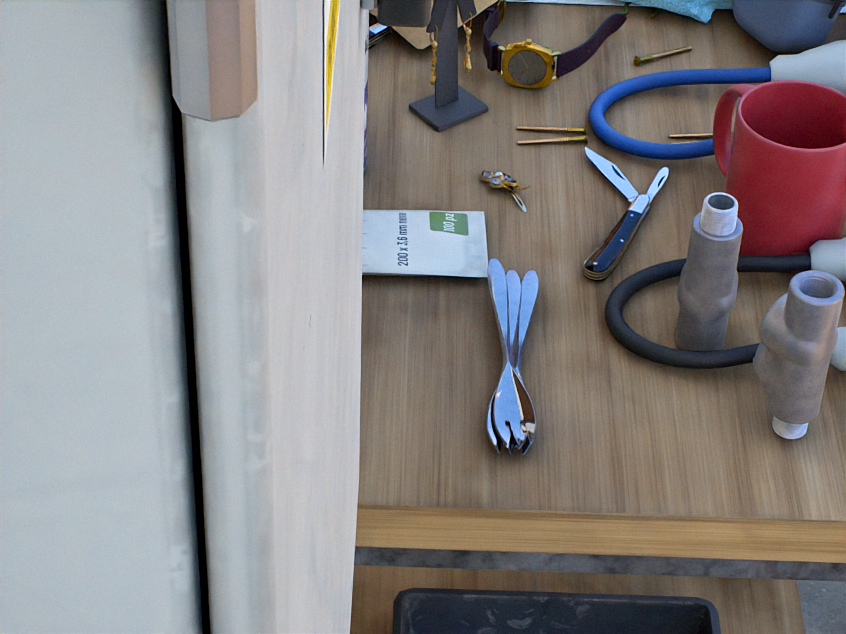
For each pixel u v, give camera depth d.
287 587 0.396
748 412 1.198
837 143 1.310
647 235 1.329
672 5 1.528
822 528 1.135
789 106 1.313
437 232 1.306
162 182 0.298
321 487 0.539
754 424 1.190
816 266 1.274
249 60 0.275
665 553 1.149
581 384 1.212
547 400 1.200
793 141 1.330
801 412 1.159
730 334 1.253
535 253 1.311
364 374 1.213
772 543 1.143
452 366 1.221
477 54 1.495
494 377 1.215
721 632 1.893
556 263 1.303
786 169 1.252
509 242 1.319
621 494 1.141
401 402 1.195
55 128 0.290
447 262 1.285
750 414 1.197
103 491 0.337
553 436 1.176
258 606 0.356
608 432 1.180
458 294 1.275
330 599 0.637
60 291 0.310
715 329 1.221
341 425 0.685
